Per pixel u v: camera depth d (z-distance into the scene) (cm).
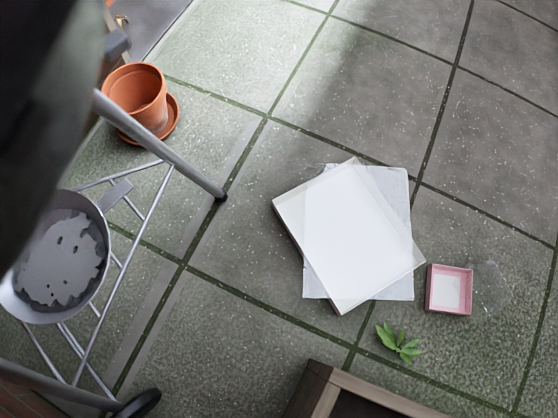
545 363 74.3
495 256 83.1
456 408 71.8
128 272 82.1
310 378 60.4
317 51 102.7
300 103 96.7
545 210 86.9
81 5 14.5
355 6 109.3
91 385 73.7
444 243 84.3
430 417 43.0
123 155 91.7
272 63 101.1
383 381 74.4
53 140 15.5
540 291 79.9
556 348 75.3
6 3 9.0
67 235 54.6
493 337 76.7
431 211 86.9
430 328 77.9
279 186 88.9
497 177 89.9
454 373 74.5
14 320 77.9
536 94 99.4
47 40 10.8
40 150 14.6
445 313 78.8
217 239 84.7
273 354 76.4
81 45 15.7
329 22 106.7
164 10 108.5
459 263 82.6
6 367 34.7
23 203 14.8
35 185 15.2
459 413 71.5
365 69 100.7
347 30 105.7
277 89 98.1
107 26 82.8
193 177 68.2
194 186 88.9
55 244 54.2
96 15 17.5
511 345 75.9
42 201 16.5
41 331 77.3
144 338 77.5
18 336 76.7
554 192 88.6
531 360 74.6
